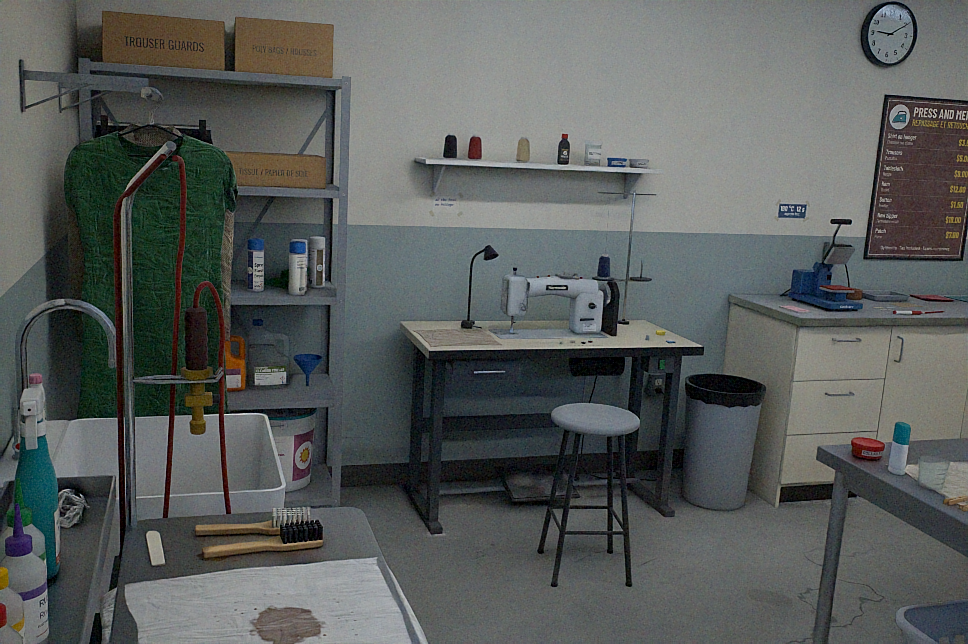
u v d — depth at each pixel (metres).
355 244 4.160
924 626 2.408
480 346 3.833
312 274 3.943
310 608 1.352
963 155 4.980
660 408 4.769
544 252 4.421
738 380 4.490
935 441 2.548
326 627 1.303
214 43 3.511
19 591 1.098
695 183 4.573
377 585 1.429
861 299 4.807
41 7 2.788
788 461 4.351
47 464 1.302
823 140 4.727
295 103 3.968
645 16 4.331
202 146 2.848
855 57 4.685
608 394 4.669
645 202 4.518
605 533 3.517
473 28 4.117
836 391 4.349
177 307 1.530
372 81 4.040
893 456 2.271
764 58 4.544
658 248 4.586
